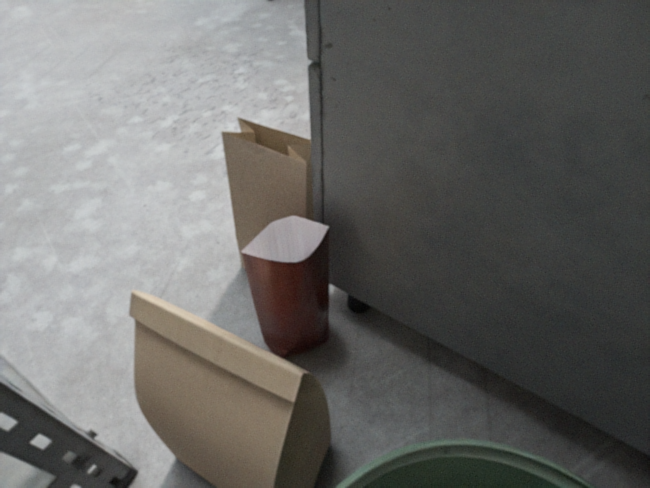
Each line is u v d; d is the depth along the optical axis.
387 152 0.365
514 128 0.286
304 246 0.487
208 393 0.324
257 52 1.211
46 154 0.892
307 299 0.469
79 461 0.383
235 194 0.570
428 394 0.534
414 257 0.436
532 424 0.508
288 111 0.993
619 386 0.388
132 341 0.591
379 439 0.499
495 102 0.282
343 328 0.600
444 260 0.413
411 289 0.476
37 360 0.574
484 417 0.514
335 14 0.308
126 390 0.543
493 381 0.544
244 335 0.595
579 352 0.389
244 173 0.534
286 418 0.296
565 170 0.285
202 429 0.342
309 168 0.521
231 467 0.353
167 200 0.789
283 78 1.103
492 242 0.363
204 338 0.304
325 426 0.438
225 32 1.310
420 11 0.272
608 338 0.358
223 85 1.083
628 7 0.212
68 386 0.548
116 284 0.658
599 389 0.406
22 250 0.709
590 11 0.222
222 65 1.159
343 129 0.377
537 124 0.276
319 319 0.524
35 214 0.768
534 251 0.344
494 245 0.364
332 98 0.361
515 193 0.319
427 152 0.341
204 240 0.719
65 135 0.939
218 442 0.339
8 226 0.748
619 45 0.224
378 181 0.394
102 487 0.431
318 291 0.481
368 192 0.412
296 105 1.011
